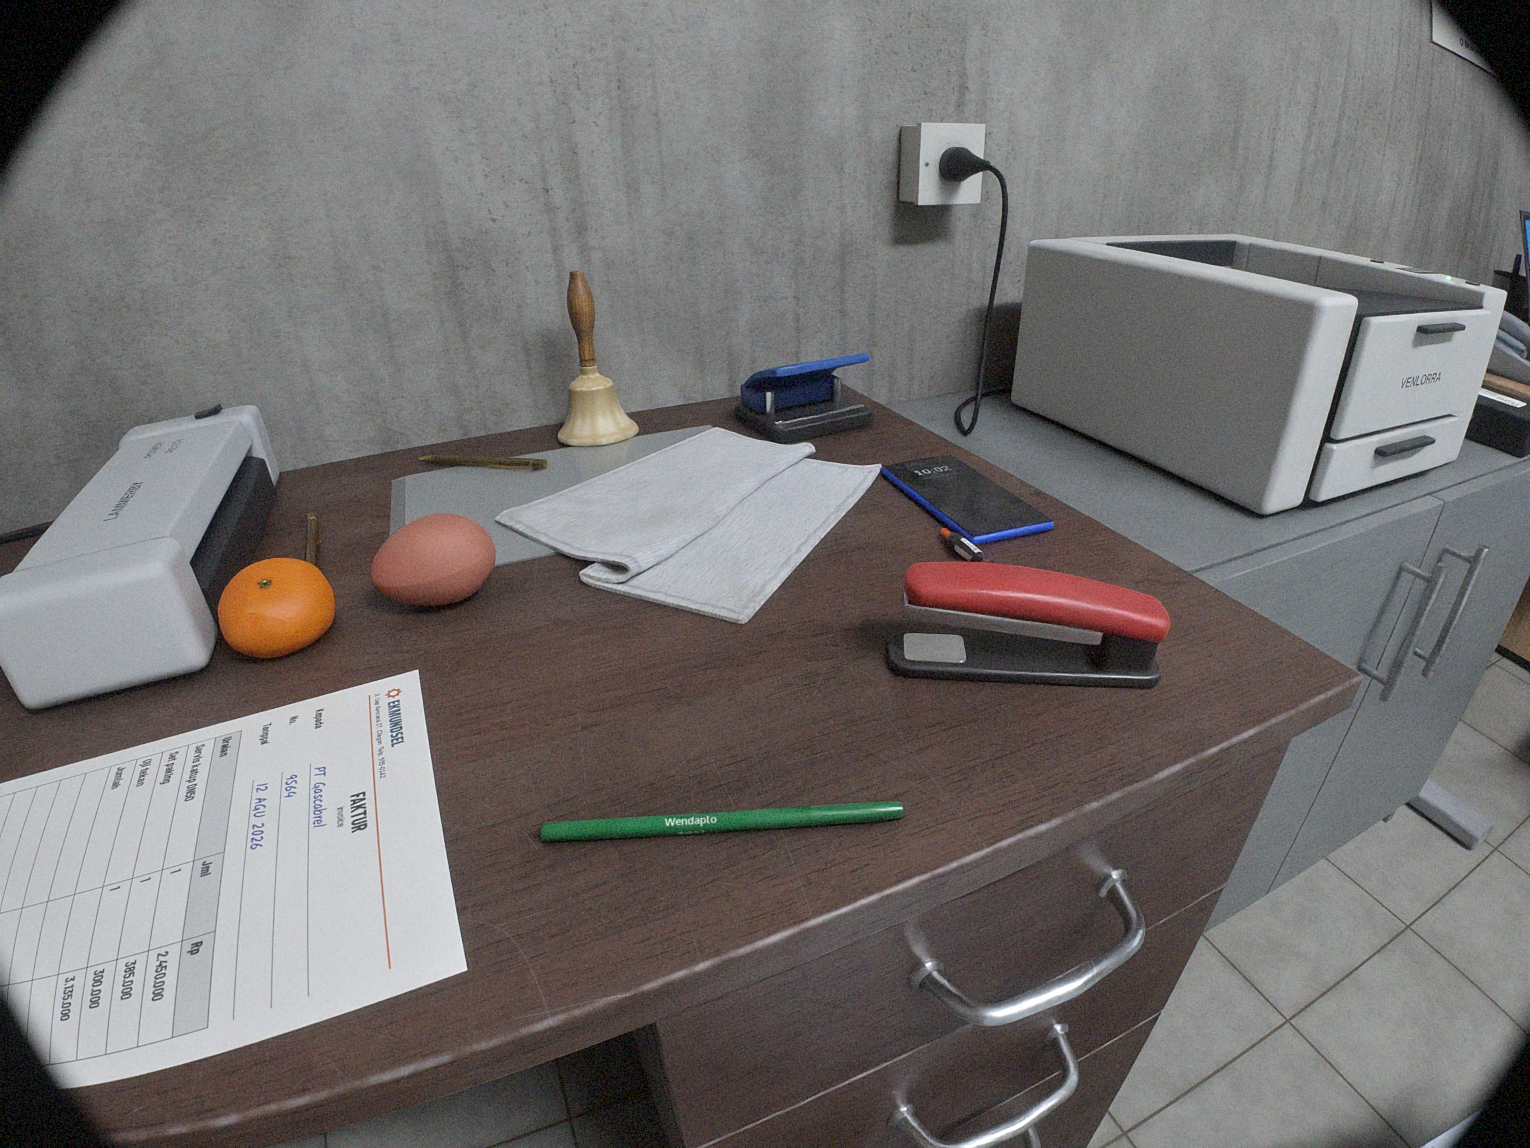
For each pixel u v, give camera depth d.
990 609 0.390
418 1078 0.242
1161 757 0.359
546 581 0.520
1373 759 0.951
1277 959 1.010
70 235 0.558
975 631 0.456
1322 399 0.614
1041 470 0.771
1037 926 0.415
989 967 0.415
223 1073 0.231
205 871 0.307
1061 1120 0.646
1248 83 0.967
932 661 0.417
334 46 0.583
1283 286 0.600
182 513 0.456
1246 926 1.062
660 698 0.408
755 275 0.832
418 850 0.321
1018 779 0.351
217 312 0.640
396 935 0.284
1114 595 0.395
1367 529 0.651
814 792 0.347
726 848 0.321
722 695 0.409
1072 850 0.389
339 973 0.268
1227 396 0.663
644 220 0.759
